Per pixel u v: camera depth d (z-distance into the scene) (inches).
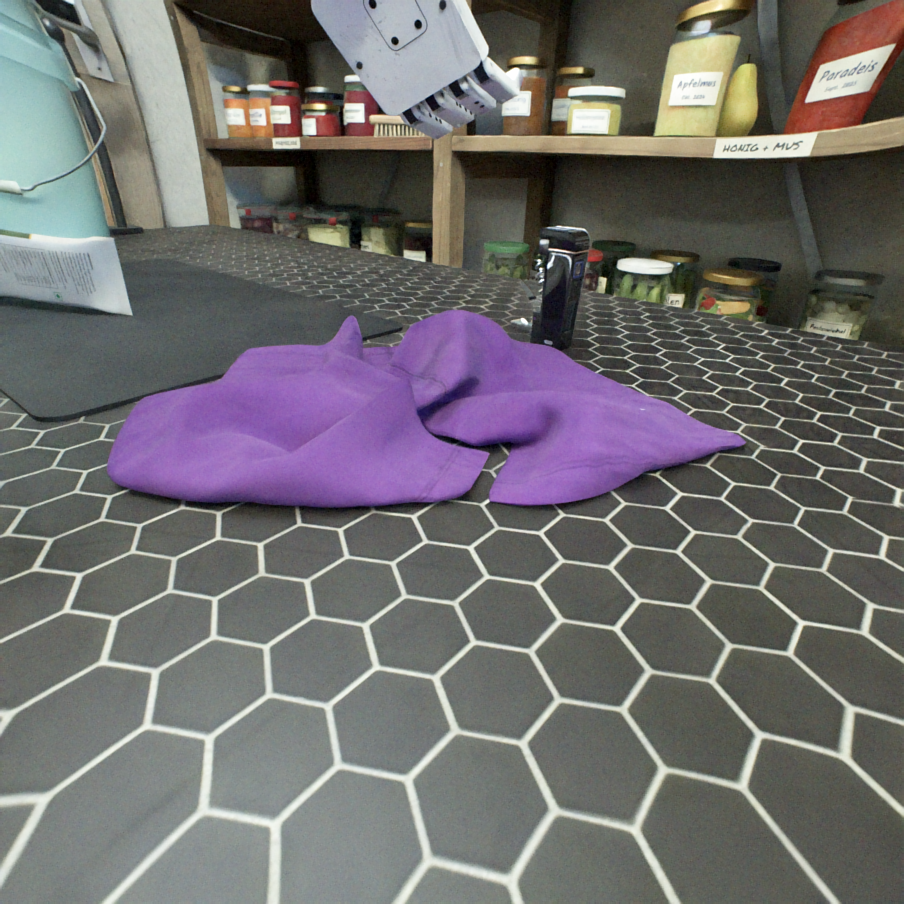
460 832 5.54
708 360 19.43
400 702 6.88
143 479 10.52
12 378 15.73
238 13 52.08
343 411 12.09
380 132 43.28
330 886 5.16
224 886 5.20
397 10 12.98
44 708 6.74
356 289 28.21
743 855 5.56
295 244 41.68
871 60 29.00
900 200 34.63
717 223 41.18
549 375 17.03
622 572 9.19
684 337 21.96
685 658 7.60
